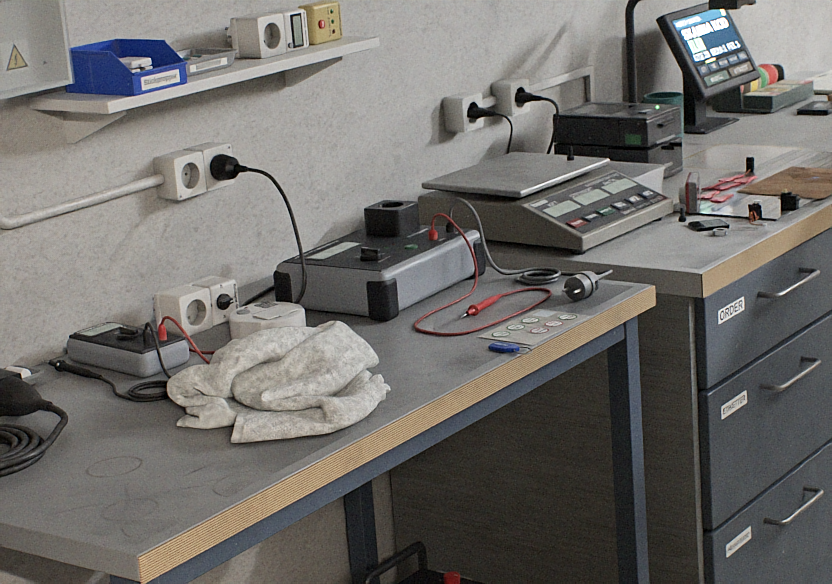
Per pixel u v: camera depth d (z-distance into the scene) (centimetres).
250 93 284.6
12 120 245.8
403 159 319.4
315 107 298.0
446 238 276.0
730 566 295.7
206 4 274.5
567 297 266.8
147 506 198.0
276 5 287.6
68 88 249.5
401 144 318.5
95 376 243.3
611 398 274.3
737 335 289.6
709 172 343.7
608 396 291.4
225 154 273.6
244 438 214.1
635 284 271.1
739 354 290.9
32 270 251.2
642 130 331.7
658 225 305.9
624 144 334.6
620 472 276.9
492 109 341.0
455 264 275.0
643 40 385.6
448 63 327.8
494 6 338.1
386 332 256.0
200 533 192.2
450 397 228.4
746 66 388.7
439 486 317.3
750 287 291.8
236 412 221.5
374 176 313.0
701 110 388.4
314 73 287.2
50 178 252.3
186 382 224.3
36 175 250.2
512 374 239.9
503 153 345.6
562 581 306.8
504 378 238.4
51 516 197.3
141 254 268.3
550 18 354.5
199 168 270.5
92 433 222.9
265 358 224.1
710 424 284.8
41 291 253.0
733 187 328.0
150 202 268.8
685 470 286.5
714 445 286.6
